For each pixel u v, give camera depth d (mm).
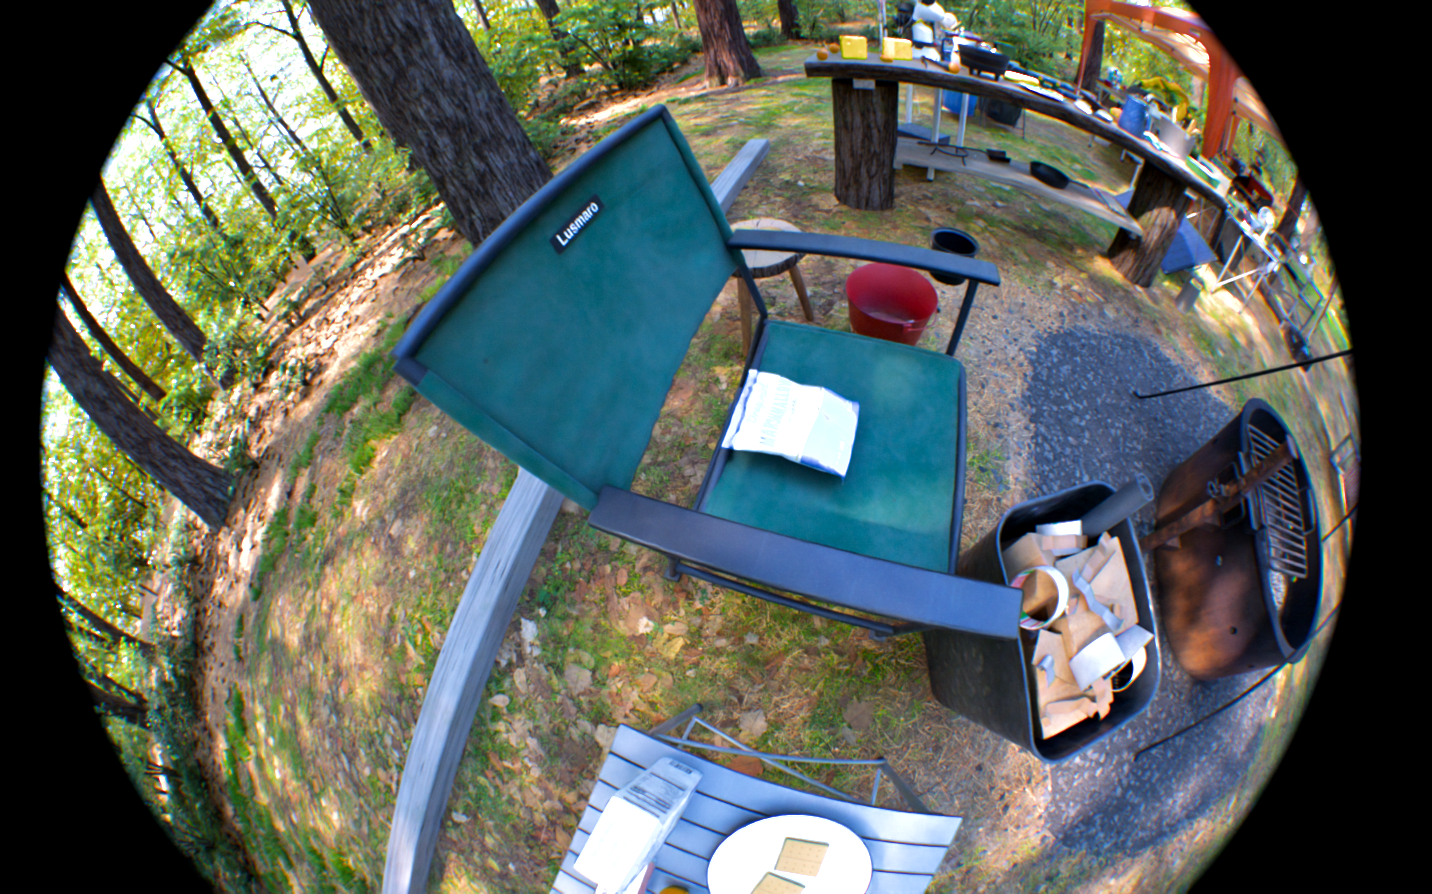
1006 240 1366
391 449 1559
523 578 1068
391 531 1308
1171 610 500
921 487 594
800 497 630
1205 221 1166
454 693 844
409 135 1034
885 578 336
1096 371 961
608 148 389
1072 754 246
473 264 287
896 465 628
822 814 362
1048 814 419
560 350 423
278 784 706
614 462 503
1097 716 291
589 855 251
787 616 892
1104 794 361
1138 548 337
